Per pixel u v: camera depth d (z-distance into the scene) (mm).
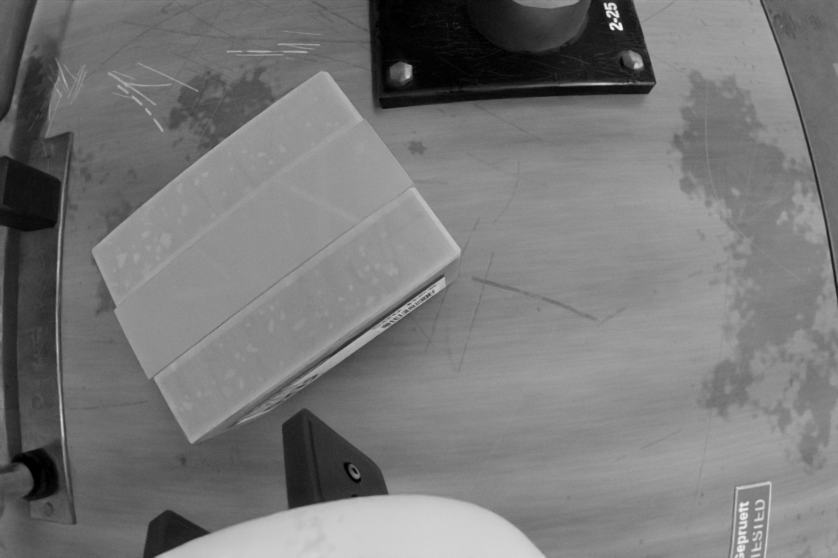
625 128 223
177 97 238
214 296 151
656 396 204
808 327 204
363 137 157
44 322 219
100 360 219
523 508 200
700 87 225
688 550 192
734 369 203
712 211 215
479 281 216
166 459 210
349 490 60
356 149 156
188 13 246
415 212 153
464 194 222
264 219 154
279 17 242
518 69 217
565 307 212
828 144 1104
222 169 158
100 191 232
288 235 153
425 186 223
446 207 221
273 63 237
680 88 225
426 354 212
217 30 243
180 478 208
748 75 225
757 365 203
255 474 207
